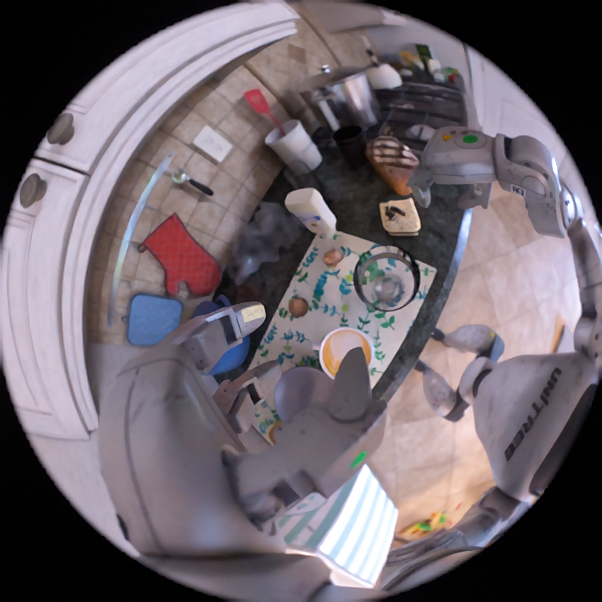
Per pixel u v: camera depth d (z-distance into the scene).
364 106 0.291
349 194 0.412
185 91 0.079
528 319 0.551
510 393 0.128
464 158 0.079
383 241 0.353
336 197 0.430
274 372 0.145
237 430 0.099
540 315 0.476
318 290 0.414
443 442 0.737
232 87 0.244
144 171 0.255
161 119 0.169
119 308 0.355
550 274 0.409
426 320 0.288
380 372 0.315
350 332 0.303
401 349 0.304
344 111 0.315
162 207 0.350
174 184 0.341
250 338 0.499
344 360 0.087
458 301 0.896
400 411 0.966
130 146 0.083
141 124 0.074
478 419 0.183
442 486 0.584
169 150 0.268
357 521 0.450
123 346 0.392
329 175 0.455
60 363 0.071
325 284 0.407
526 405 0.077
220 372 0.439
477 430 0.169
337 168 0.445
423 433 0.838
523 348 0.549
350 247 0.390
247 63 0.187
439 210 0.291
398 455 0.876
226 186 0.463
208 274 0.529
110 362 0.304
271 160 0.518
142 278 0.391
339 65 0.331
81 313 0.113
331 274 0.403
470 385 0.303
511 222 0.647
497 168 0.057
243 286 0.549
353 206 0.401
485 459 0.474
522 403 0.086
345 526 0.399
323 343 0.323
